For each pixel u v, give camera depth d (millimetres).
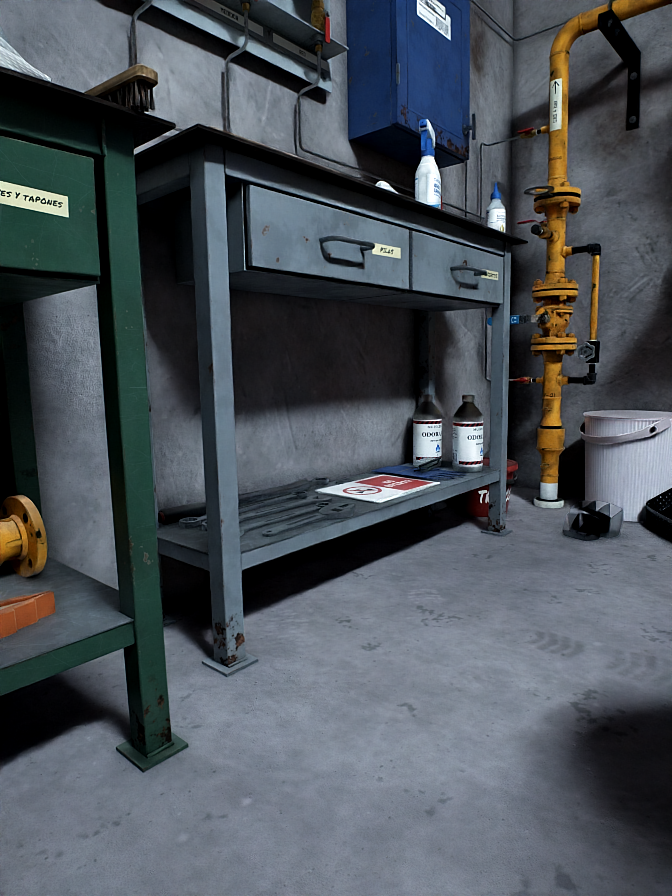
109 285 677
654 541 1653
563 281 1929
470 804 675
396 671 980
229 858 605
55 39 985
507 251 1650
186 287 1227
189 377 1250
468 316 2128
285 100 1389
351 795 694
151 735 761
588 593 1292
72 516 1081
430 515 1930
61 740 806
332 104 1511
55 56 988
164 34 1138
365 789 704
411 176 1797
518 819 649
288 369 1469
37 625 717
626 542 1651
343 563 1529
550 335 1998
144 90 646
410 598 1289
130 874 585
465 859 597
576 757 751
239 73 1282
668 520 1653
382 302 1498
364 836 631
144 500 728
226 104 1237
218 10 1183
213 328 914
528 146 2246
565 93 1888
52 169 610
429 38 1540
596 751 761
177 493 1251
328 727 830
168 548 1078
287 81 1389
